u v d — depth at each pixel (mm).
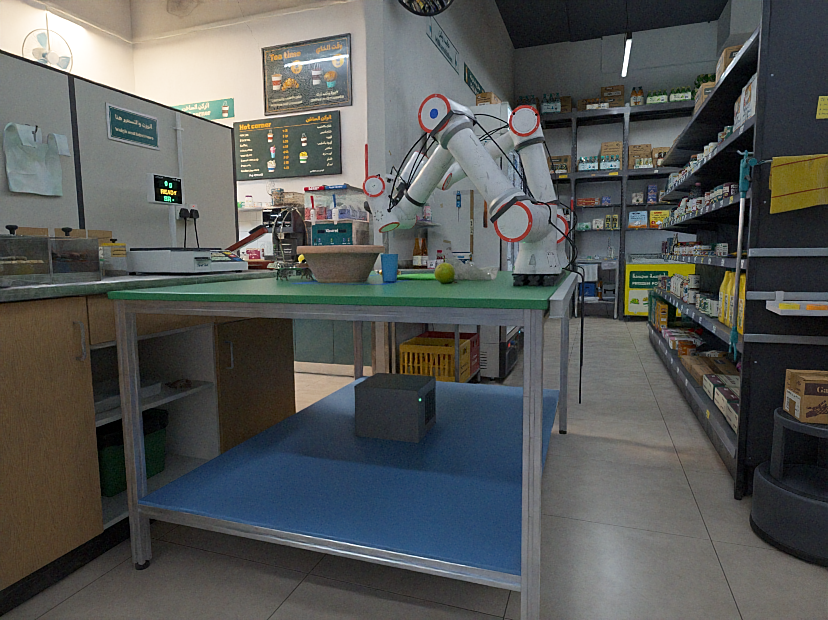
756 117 1882
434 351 3327
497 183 1506
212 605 1454
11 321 1374
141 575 1594
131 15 5174
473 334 3843
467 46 5179
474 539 1352
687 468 2328
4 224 1856
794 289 1906
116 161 2281
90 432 1598
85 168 2144
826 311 1724
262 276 2357
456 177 2220
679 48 7227
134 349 1568
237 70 4827
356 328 3124
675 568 1598
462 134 1556
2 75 1838
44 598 1492
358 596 1485
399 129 3482
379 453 1940
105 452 1820
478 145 1548
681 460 2417
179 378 2202
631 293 7073
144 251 2104
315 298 1307
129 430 1572
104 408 1734
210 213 2841
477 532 1386
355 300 1271
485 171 1520
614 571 1587
